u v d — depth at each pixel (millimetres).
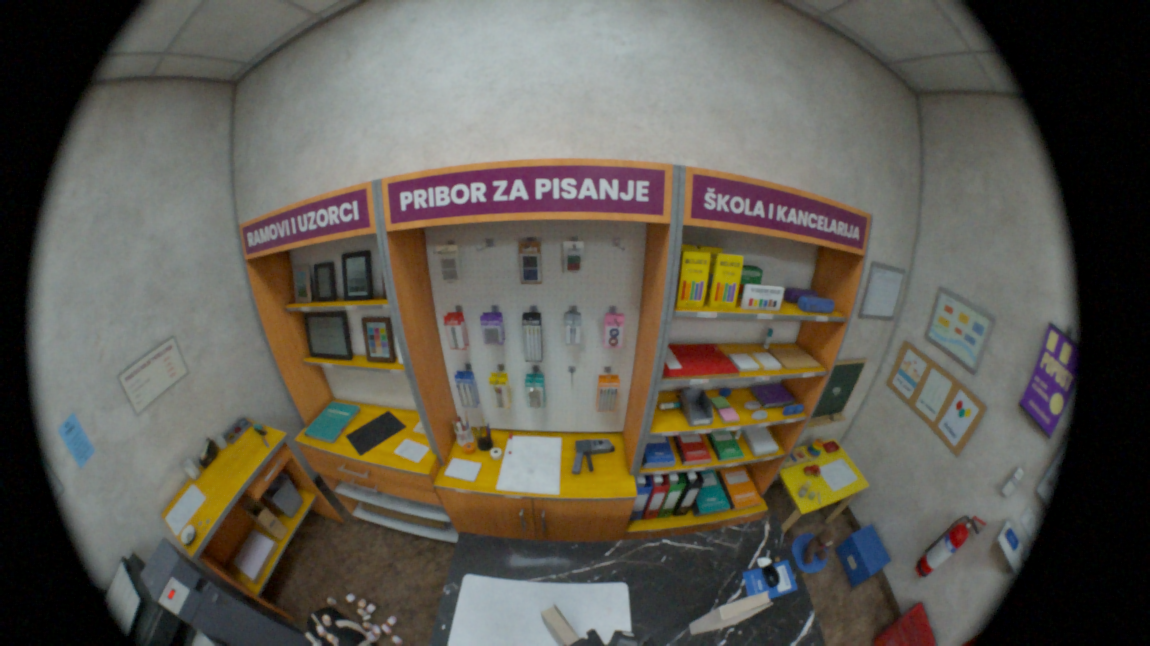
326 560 1188
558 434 1460
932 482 574
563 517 1183
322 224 797
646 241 1034
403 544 1453
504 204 767
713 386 1324
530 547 885
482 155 969
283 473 1313
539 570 800
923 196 709
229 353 1087
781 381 1297
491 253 1097
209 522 507
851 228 683
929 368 785
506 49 779
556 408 1392
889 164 729
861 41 416
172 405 629
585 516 1172
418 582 1228
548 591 723
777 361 1026
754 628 471
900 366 1038
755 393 1245
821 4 365
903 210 810
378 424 1361
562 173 725
